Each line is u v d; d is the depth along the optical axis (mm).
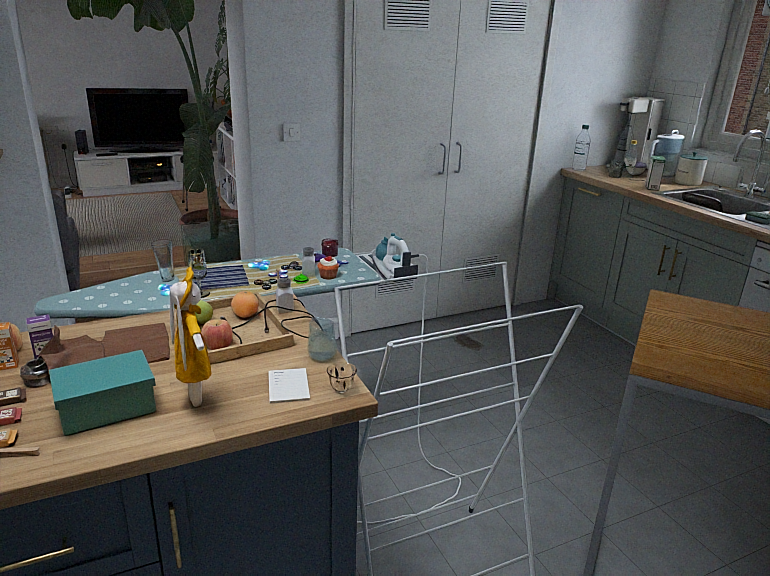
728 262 2871
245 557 1405
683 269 3106
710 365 1411
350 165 3148
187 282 1210
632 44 3640
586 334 3672
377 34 2965
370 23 2930
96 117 6108
